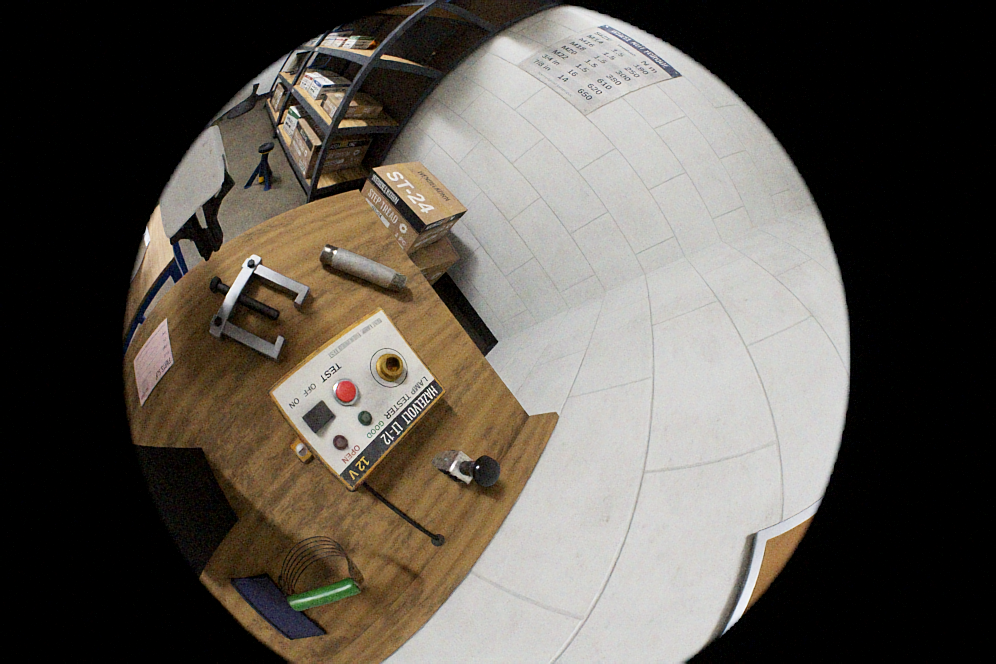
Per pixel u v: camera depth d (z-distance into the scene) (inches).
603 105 17.39
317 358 9.07
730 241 18.20
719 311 13.42
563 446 15.90
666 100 10.32
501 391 18.90
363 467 9.08
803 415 2.79
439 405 15.21
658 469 9.18
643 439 11.50
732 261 15.56
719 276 16.24
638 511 8.08
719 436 7.46
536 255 40.83
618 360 19.91
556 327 39.56
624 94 13.80
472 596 8.40
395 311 14.94
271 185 29.89
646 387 14.69
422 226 29.77
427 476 13.22
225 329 6.86
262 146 17.90
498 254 44.63
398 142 36.75
